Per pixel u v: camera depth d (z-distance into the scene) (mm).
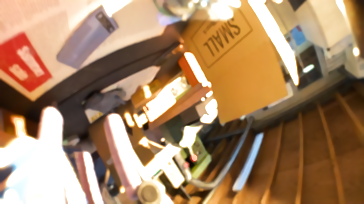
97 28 117
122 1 118
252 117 3643
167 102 1080
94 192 57
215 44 259
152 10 173
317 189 728
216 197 2190
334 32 561
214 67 284
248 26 191
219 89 287
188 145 803
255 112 3528
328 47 682
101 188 151
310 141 1441
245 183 1955
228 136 4272
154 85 508
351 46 470
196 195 2591
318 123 1493
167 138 837
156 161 474
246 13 183
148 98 526
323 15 609
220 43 249
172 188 3470
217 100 296
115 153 60
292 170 1403
